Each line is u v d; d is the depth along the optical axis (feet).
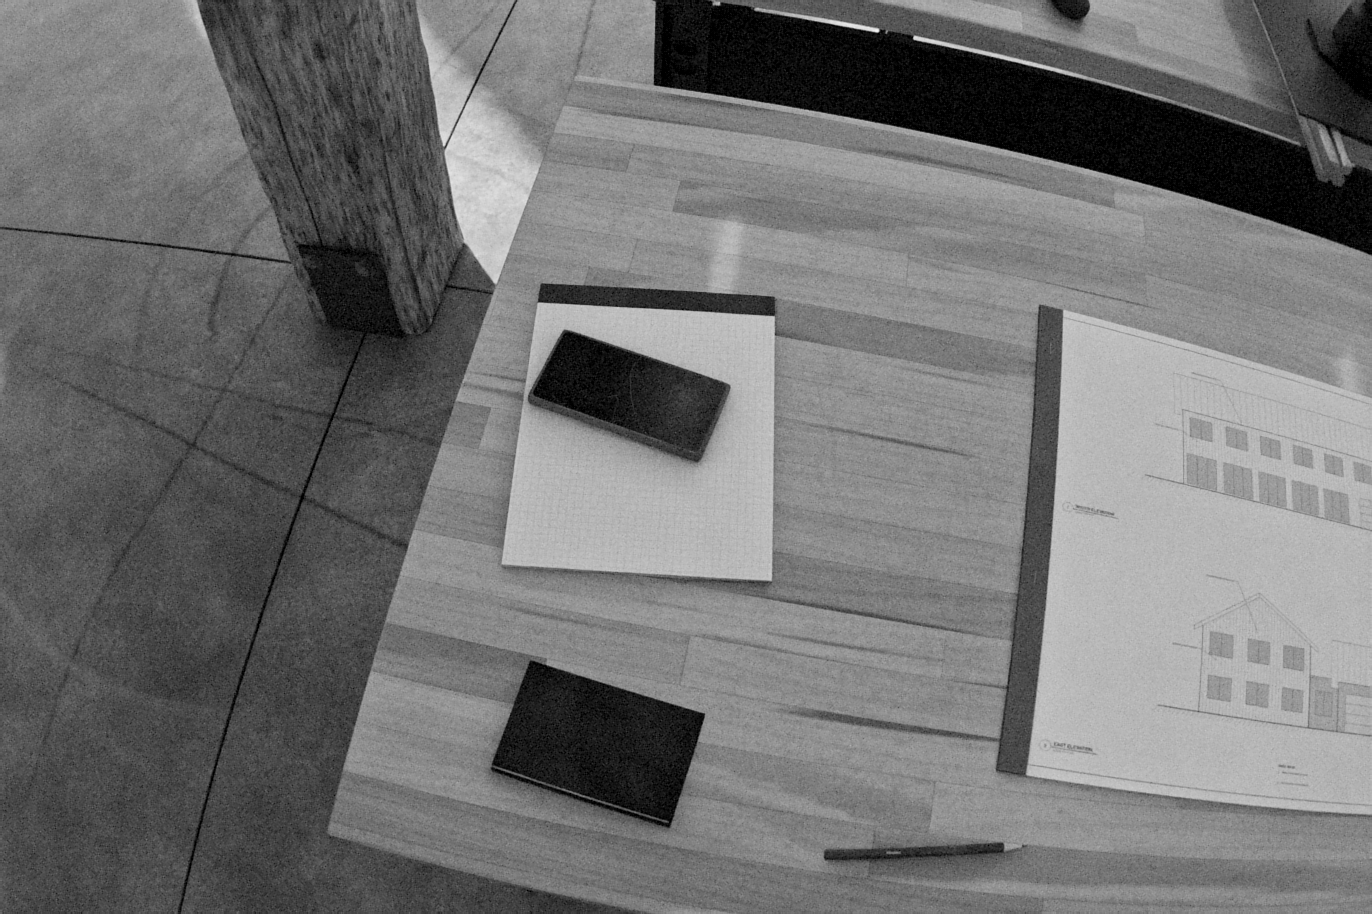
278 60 4.225
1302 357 3.256
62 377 5.888
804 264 3.322
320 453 5.711
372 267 5.456
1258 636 2.765
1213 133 4.399
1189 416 3.107
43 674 4.996
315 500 5.576
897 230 3.406
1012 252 3.387
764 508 2.898
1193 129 4.417
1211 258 3.435
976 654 2.741
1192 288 3.363
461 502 2.897
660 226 3.373
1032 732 2.634
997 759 2.606
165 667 5.081
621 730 2.580
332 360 5.996
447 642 2.708
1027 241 3.414
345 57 4.170
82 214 6.520
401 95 4.852
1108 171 4.805
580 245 3.326
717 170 3.497
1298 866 2.440
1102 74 4.021
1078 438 3.051
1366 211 4.480
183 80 7.158
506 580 2.796
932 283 3.309
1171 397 3.137
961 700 2.681
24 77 7.295
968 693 2.690
